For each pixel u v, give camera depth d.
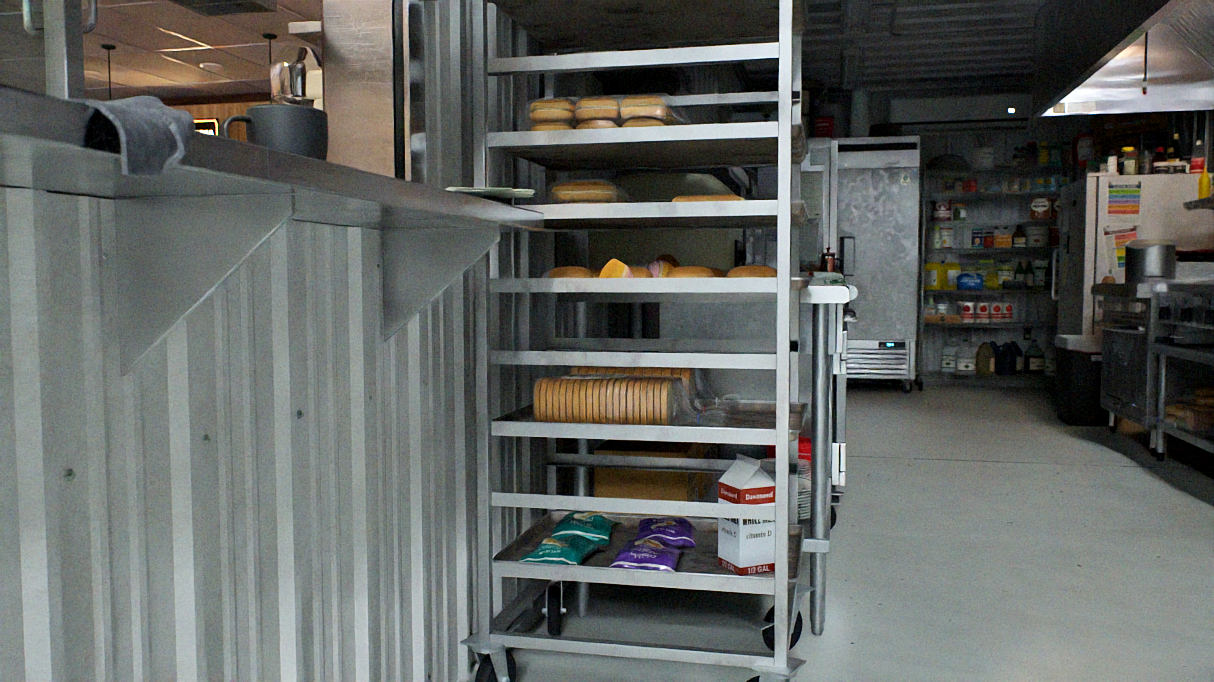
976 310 8.069
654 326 3.431
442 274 1.684
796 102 2.329
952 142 8.499
